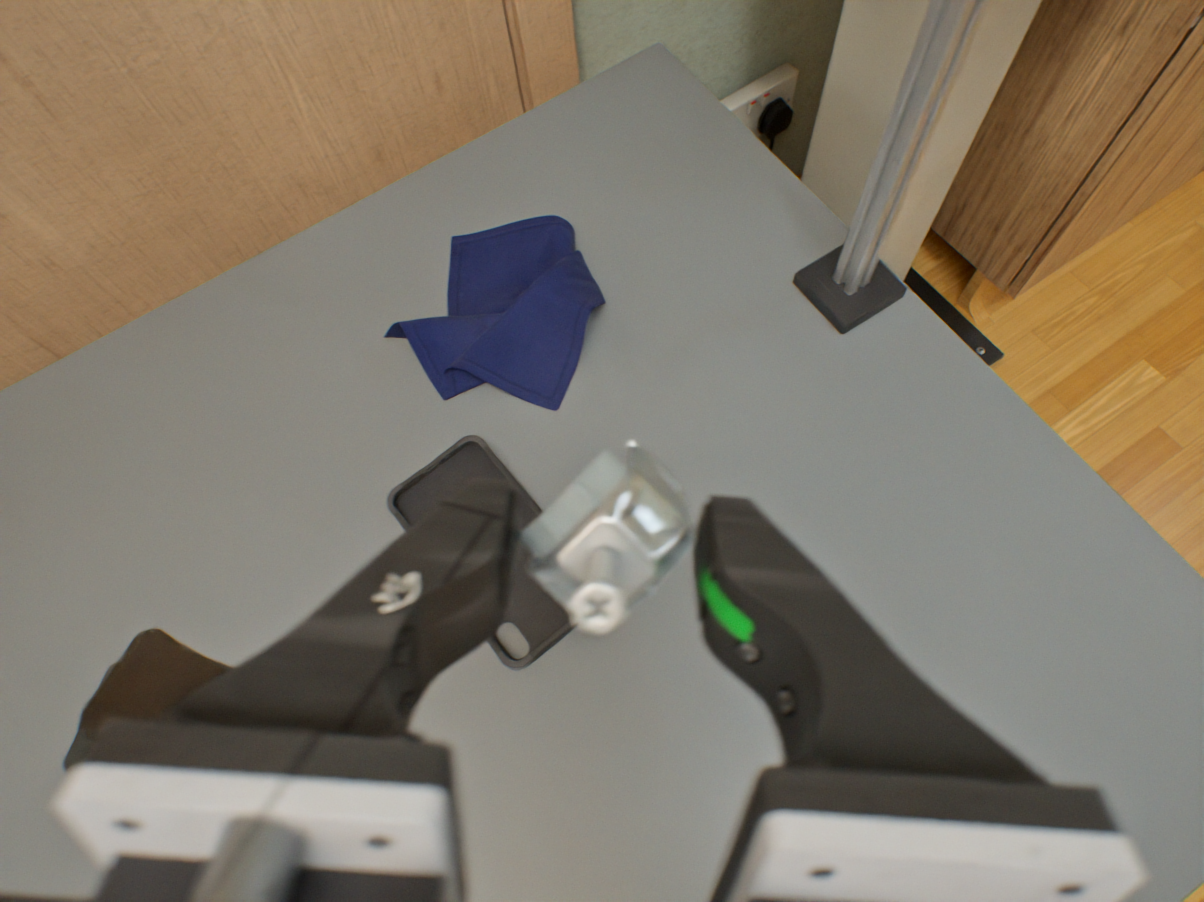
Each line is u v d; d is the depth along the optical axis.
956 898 0.092
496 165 0.661
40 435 0.589
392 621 0.120
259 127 0.732
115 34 0.604
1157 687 0.465
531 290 0.570
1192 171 1.292
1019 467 0.524
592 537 0.142
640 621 0.502
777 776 0.092
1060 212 1.105
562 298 0.562
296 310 0.617
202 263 0.812
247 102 0.706
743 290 0.595
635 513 0.146
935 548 0.507
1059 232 1.119
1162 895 0.424
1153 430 1.270
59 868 0.469
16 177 0.643
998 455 0.529
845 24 0.820
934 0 0.372
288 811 0.085
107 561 0.545
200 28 0.636
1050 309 1.370
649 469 0.168
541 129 0.673
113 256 0.748
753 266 0.603
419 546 0.134
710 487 0.534
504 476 0.546
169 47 0.634
